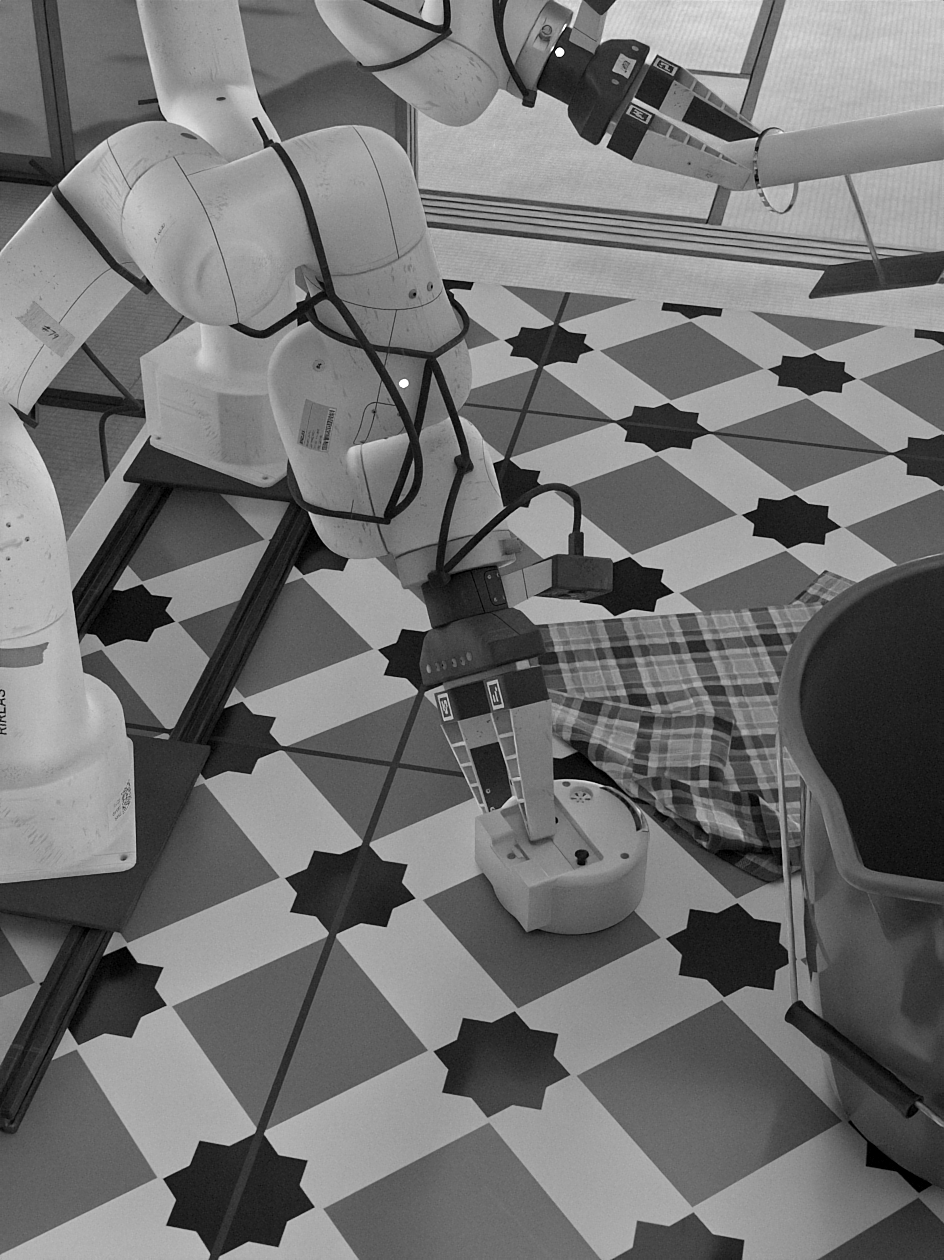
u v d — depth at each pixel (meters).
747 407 1.763
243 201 1.075
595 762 1.363
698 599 1.528
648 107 4.674
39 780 1.201
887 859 1.186
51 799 1.206
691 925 1.246
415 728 1.400
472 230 4.130
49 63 4.170
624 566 1.563
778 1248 1.053
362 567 1.560
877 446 1.712
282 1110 1.126
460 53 1.465
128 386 3.598
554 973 1.212
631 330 1.878
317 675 1.448
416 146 4.171
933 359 1.837
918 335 1.874
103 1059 1.155
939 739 1.157
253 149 1.484
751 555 1.577
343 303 1.123
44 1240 1.054
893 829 1.177
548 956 1.224
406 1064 1.154
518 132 4.548
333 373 1.177
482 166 4.393
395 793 1.345
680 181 4.336
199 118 1.520
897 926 0.939
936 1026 0.970
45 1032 1.145
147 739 1.348
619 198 4.263
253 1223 1.064
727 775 1.357
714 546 1.586
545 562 1.287
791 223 4.169
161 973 1.210
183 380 1.594
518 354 1.839
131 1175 1.089
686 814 1.302
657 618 1.506
